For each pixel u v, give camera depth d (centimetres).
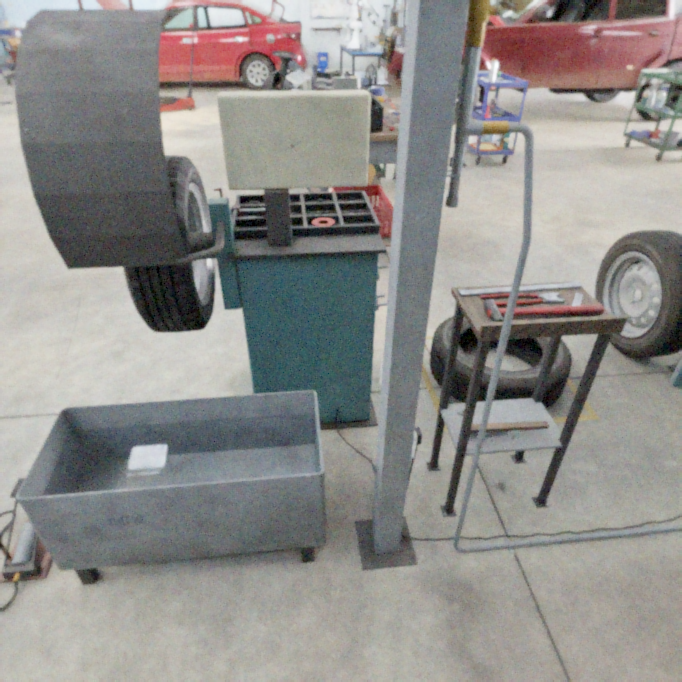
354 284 170.3
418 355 114.5
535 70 665.6
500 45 645.4
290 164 149.5
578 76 675.5
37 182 127.3
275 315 173.9
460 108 87.3
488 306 135.0
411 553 160.7
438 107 83.7
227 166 147.8
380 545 158.1
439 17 76.2
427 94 82.4
